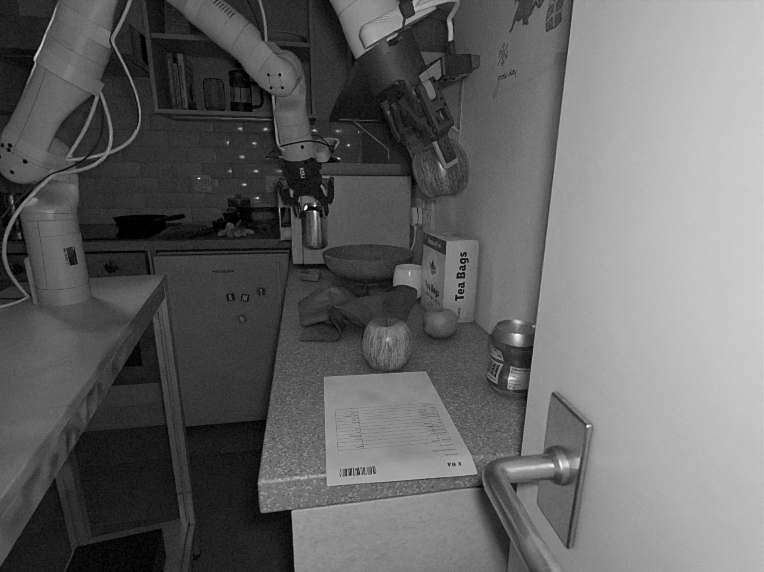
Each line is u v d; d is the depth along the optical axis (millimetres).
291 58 809
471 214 830
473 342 717
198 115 1901
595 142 246
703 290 178
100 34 716
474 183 810
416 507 432
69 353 628
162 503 1538
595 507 254
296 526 412
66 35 698
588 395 258
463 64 528
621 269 227
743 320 162
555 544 300
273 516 1485
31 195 768
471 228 832
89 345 657
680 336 191
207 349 1846
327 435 459
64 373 567
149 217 2171
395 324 611
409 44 488
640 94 210
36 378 553
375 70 495
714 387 175
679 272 190
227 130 2189
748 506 162
